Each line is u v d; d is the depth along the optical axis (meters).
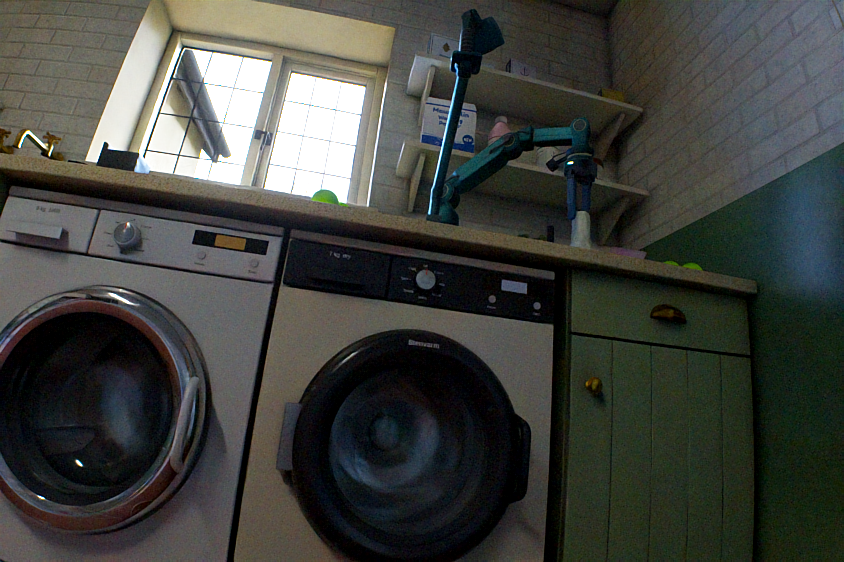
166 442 0.755
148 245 0.870
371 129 1.957
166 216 0.894
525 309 0.990
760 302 1.076
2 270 0.802
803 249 0.970
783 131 1.057
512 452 0.862
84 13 1.579
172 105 3.430
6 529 0.688
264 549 0.778
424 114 1.566
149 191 0.863
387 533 0.804
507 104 1.742
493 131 1.621
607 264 1.009
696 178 1.374
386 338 0.877
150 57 1.753
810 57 0.976
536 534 0.876
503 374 0.947
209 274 0.890
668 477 0.946
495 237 0.972
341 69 2.034
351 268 0.938
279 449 0.801
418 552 0.786
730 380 1.038
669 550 0.904
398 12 1.848
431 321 0.947
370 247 0.960
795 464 0.899
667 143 1.540
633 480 0.929
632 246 1.674
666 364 1.014
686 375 1.017
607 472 0.923
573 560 0.863
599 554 0.875
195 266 0.878
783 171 1.049
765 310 1.058
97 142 1.497
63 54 1.521
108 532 0.732
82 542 0.717
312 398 0.822
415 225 0.943
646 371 0.999
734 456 0.990
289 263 0.916
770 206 1.080
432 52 1.667
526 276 1.021
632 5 1.861
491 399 0.883
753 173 1.147
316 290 0.971
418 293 0.952
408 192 1.643
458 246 0.986
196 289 0.871
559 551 0.882
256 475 0.808
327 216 0.911
